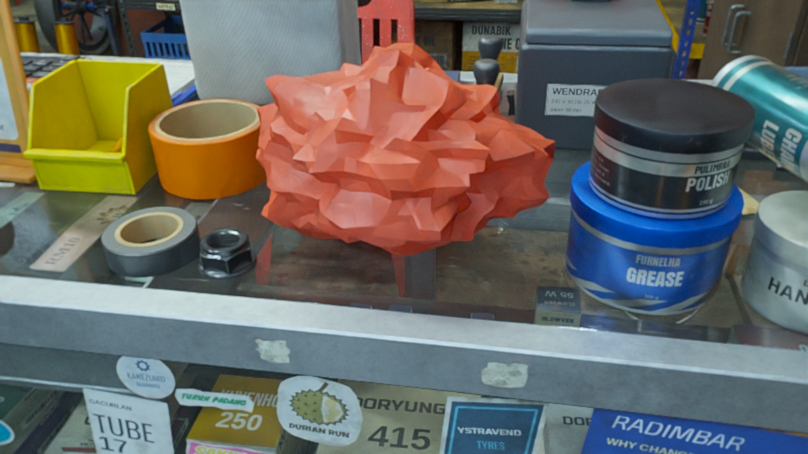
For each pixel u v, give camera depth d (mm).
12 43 540
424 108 409
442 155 414
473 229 446
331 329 406
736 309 1992
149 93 567
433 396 631
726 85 470
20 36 1938
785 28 1664
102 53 3806
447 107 416
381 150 402
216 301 431
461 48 3732
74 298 437
